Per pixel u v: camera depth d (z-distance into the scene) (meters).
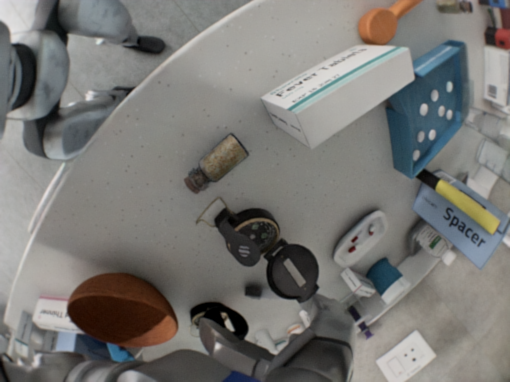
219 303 0.263
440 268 0.385
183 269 0.215
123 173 0.147
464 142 0.306
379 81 0.113
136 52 0.742
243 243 0.173
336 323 0.128
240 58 0.136
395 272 0.337
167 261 0.203
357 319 0.378
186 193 0.174
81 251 0.164
